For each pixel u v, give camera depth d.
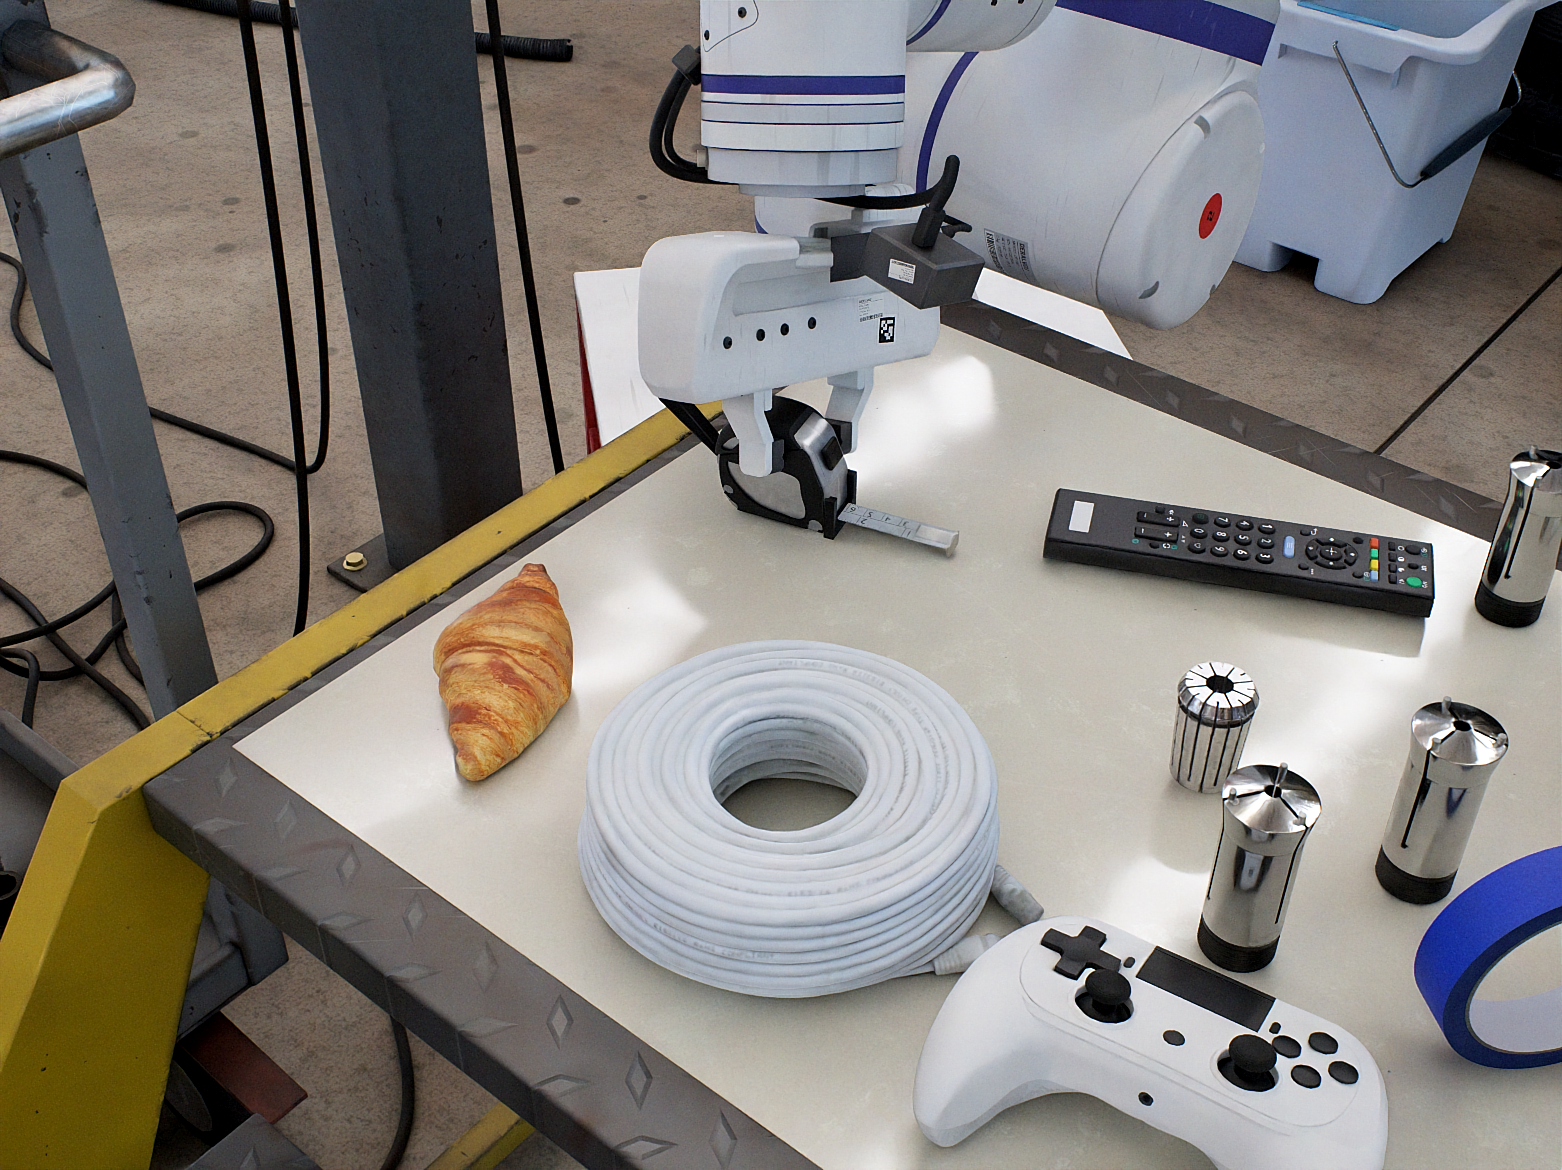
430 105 1.407
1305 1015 0.654
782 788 0.796
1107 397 1.050
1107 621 0.888
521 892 0.748
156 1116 0.897
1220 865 0.692
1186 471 0.991
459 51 1.408
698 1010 0.701
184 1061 1.152
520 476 1.677
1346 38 1.949
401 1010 0.722
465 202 1.479
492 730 0.791
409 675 0.855
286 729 0.825
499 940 0.728
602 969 0.716
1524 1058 0.676
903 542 0.939
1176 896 0.748
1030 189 1.133
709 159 0.878
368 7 1.328
